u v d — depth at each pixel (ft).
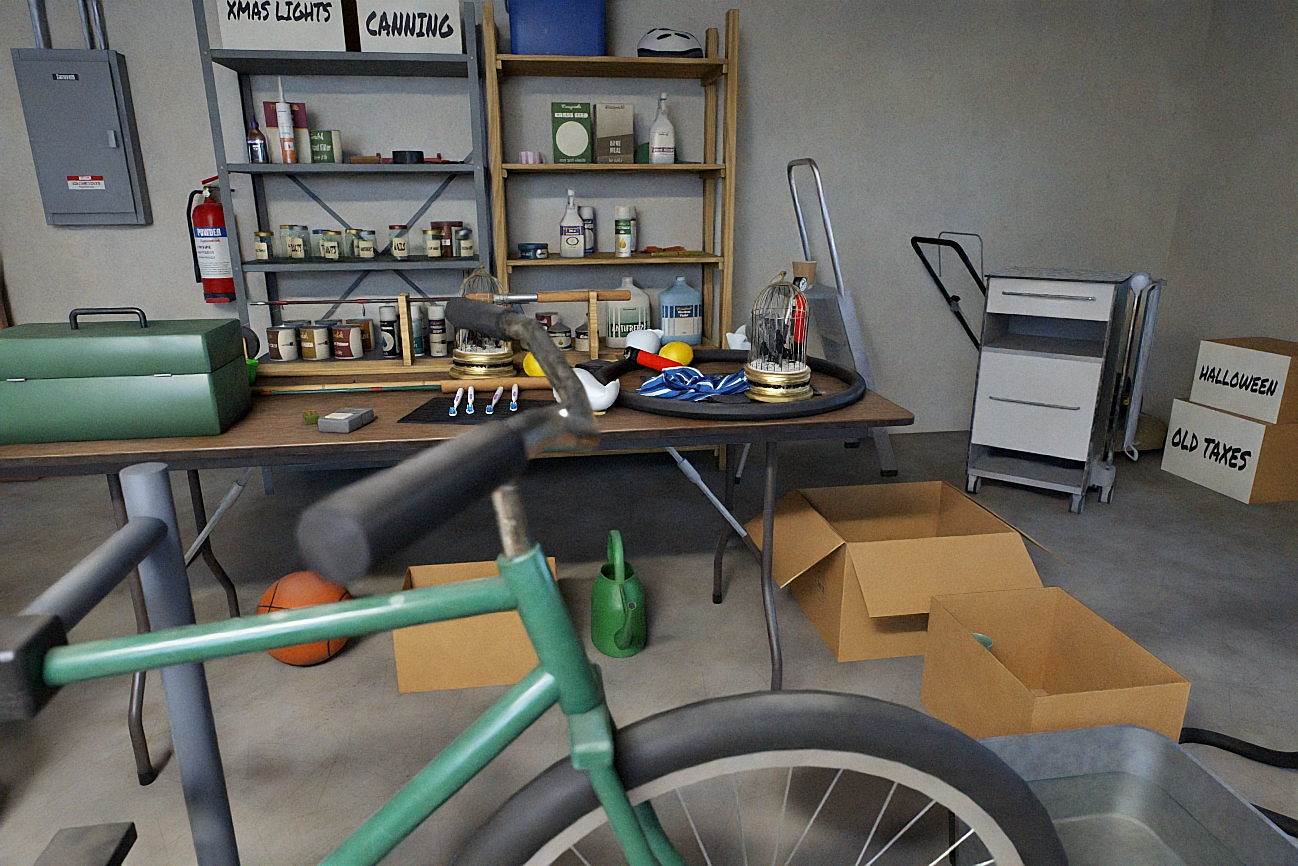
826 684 6.614
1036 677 6.479
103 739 5.981
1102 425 10.351
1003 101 12.224
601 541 9.364
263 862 4.870
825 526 6.965
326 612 1.929
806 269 11.107
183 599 2.772
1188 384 13.049
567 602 7.964
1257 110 11.610
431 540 9.411
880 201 12.384
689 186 11.909
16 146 10.531
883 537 8.134
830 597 7.040
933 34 11.800
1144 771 4.822
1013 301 9.853
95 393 4.764
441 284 11.793
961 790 2.335
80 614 2.156
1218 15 12.178
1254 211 11.732
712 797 5.379
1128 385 12.143
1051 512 10.157
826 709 2.192
